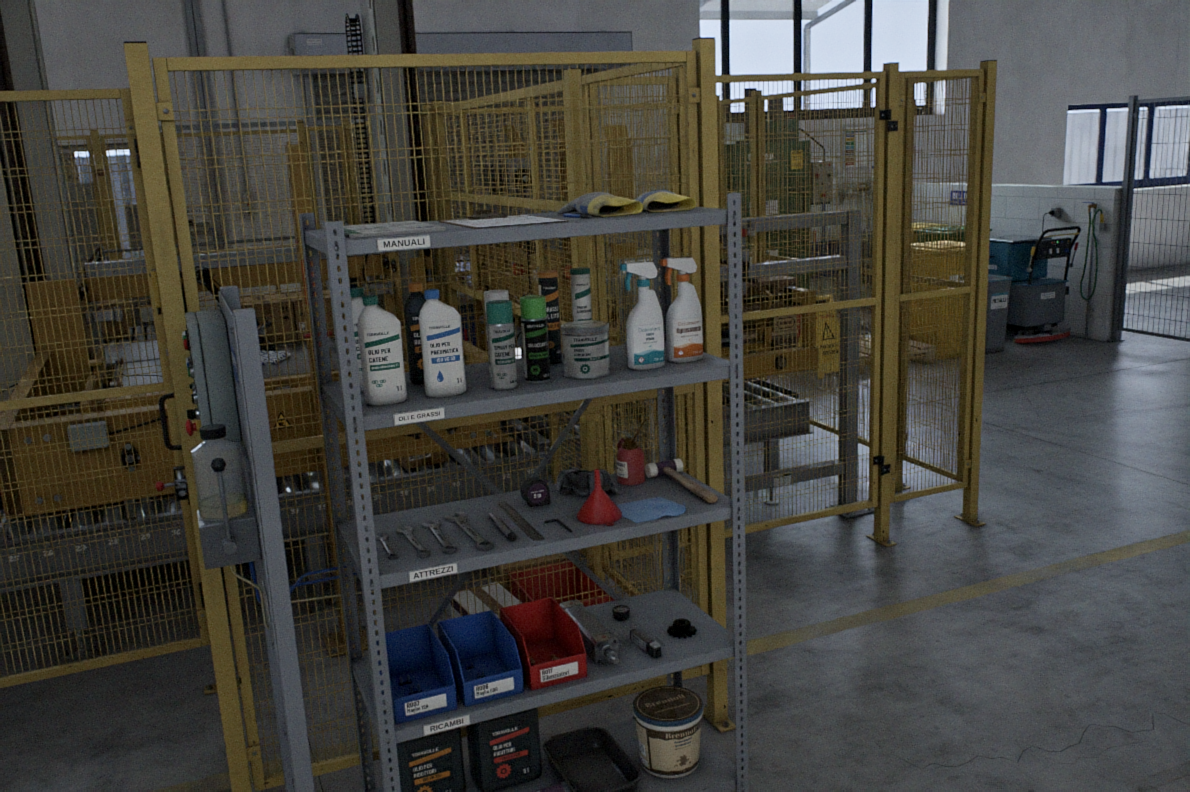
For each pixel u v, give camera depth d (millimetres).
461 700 2539
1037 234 9437
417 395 2415
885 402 4631
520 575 4115
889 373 4607
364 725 2835
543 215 2629
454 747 2760
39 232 5015
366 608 2327
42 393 4961
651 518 2600
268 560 2174
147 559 4080
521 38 9167
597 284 4009
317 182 8982
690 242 3001
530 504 2724
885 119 4340
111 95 3237
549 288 2646
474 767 2835
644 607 3002
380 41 5442
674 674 3198
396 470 4509
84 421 3636
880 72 4290
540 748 3033
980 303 4727
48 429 3597
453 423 2829
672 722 2799
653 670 2665
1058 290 8885
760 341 5233
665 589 3116
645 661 2689
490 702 2526
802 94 5779
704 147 2938
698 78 2904
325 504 3968
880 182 4399
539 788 2844
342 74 8899
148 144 2394
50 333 5021
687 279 2601
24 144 4917
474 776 2849
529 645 2798
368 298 2285
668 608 2988
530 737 2841
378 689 2377
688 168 2953
